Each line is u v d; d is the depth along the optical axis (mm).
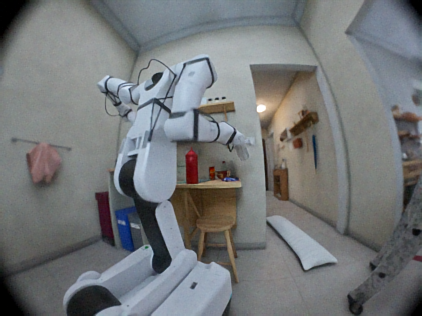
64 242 606
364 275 358
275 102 2794
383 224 484
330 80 1024
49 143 608
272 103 2851
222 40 1370
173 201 1232
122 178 346
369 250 525
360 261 480
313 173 1692
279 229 1253
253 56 1263
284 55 1196
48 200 562
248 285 612
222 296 327
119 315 132
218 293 316
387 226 444
